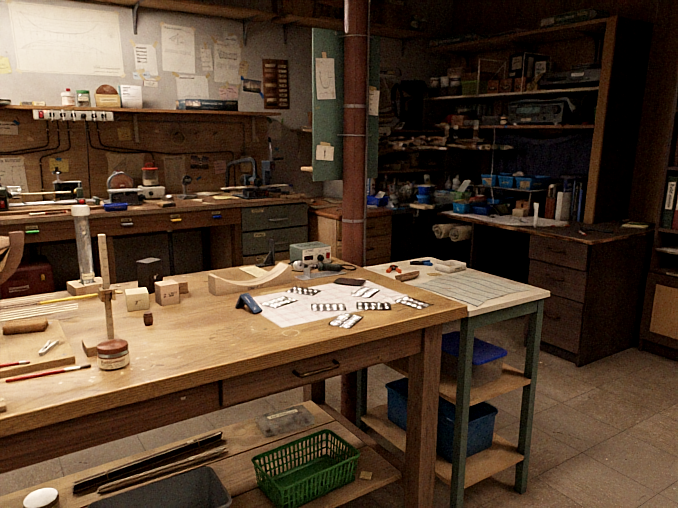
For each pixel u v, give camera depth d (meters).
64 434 1.100
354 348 1.462
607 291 3.107
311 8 3.660
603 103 3.256
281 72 3.898
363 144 2.144
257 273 1.955
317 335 1.383
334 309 1.570
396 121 4.559
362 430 2.259
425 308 1.598
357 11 2.018
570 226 3.331
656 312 3.205
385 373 2.997
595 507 1.954
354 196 2.173
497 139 4.265
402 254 4.886
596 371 3.048
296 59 3.949
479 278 1.998
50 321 1.420
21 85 3.061
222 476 1.752
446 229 3.727
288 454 1.761
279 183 4.065
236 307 1.580
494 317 1.735
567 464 2.200
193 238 3.779
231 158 3.790
